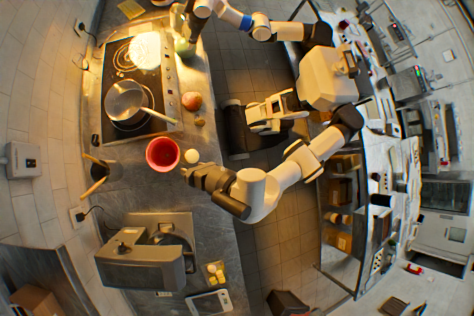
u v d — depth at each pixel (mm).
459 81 915
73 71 568
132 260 421
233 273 820
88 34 646
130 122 651
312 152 528
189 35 624
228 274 815
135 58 697
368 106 1072
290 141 1901
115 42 675
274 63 1916
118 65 680
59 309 143
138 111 617
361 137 1055
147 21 781
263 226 1802
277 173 441
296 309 1374
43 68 352
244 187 354
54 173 439
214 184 421
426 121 1736
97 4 652
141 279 420
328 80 535
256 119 1135
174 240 725
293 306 1404
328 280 1982
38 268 151
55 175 444
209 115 831
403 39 1629
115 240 531
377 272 1091
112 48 672
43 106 385
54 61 410
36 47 282
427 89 1567
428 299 787
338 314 1765
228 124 1589
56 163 459
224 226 823
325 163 1760
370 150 1054
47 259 161
